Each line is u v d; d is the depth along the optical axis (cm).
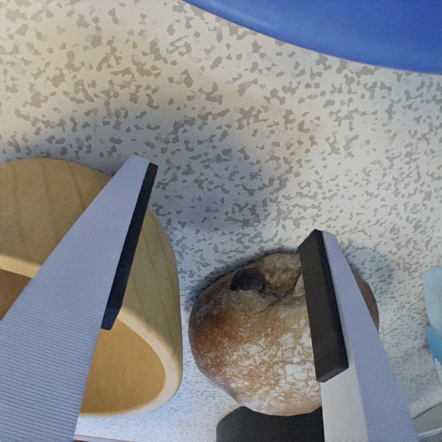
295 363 15.0
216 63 11.3
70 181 10.8
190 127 12.9
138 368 14.9
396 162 14.4
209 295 17.6
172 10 10.0
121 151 13.4
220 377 16.6
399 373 30.6
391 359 28.1
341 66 11.5
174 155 13.7
